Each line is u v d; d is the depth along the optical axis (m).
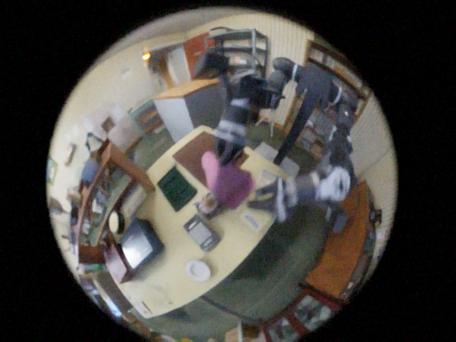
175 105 0.756
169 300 0.204
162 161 0.525
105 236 0.294
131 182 0.432
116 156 0.229
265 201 0.159
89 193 0.134
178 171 0.467
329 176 0.110
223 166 0.241
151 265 0.291
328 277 0.261
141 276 0.251
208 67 0.086
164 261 0.306
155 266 0.291
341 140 0.113
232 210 0.392
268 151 0.844
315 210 0.992
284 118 1.418
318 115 0.867
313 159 1.333
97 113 0.531
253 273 0.784
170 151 0.552
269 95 0.215
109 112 0.783
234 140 0.175
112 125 1.055
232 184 0.376
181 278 0.274
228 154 0.205
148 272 0.270
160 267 0.291
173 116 0.953
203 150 0.529
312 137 1.238
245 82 0.132
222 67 0.090
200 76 0.120
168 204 0.417
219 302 0.615
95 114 0.498
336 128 0.142
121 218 0.364
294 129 0.392
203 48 0.720
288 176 0.435
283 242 0.900
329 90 0.105
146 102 1.186
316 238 0.828
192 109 0.781
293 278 0.653
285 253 0.837
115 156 0.221
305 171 1.247
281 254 0.841
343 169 0.087
